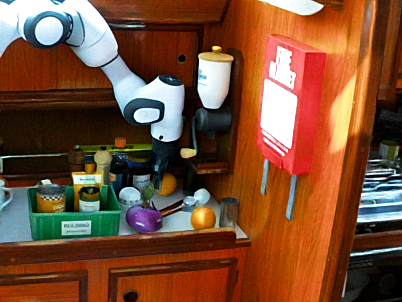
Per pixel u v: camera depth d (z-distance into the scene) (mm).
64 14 1577
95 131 2354
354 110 1266
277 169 1627
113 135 2377
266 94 1554
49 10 1543
